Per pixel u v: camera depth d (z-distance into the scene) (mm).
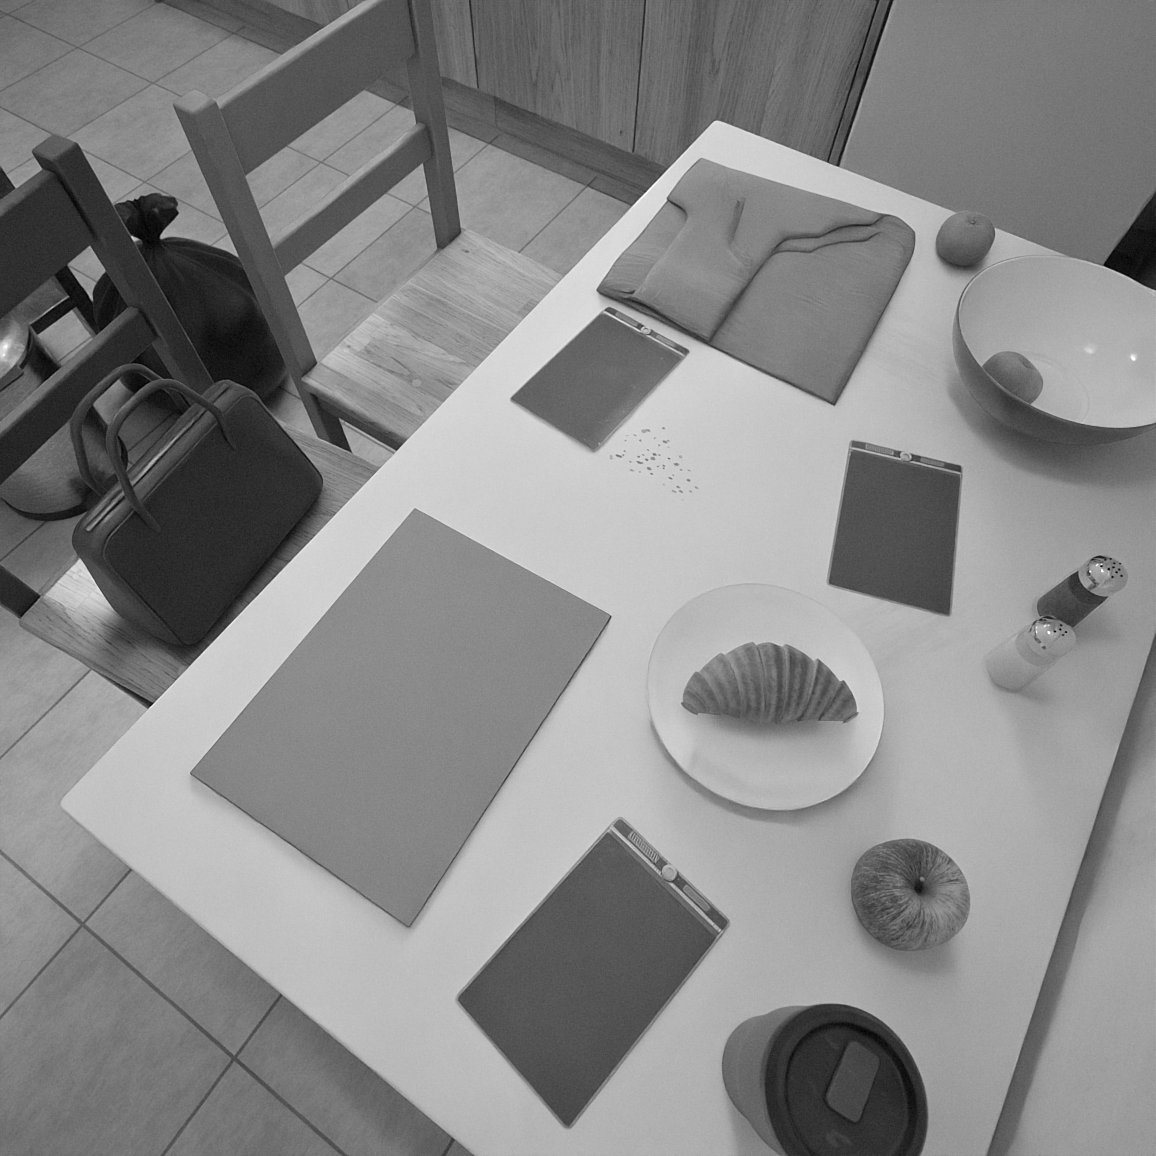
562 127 2103
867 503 773
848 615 713
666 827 621
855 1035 410
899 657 694
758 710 621
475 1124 527
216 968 1216
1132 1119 446
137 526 840
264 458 960
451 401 826
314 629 694
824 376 844
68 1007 1188
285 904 590
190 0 2541
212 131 873
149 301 977
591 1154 520
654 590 722
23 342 1349
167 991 1200
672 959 576
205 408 850
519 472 784
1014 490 783
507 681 673
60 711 1408
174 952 1226
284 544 1051
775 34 1569
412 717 657
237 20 2489
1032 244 960
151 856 604
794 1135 382
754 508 768
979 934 588
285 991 562
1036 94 1358
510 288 1291
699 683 630
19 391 1358
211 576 936
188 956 1224
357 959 573
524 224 2058
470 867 604
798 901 597
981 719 668
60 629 986
